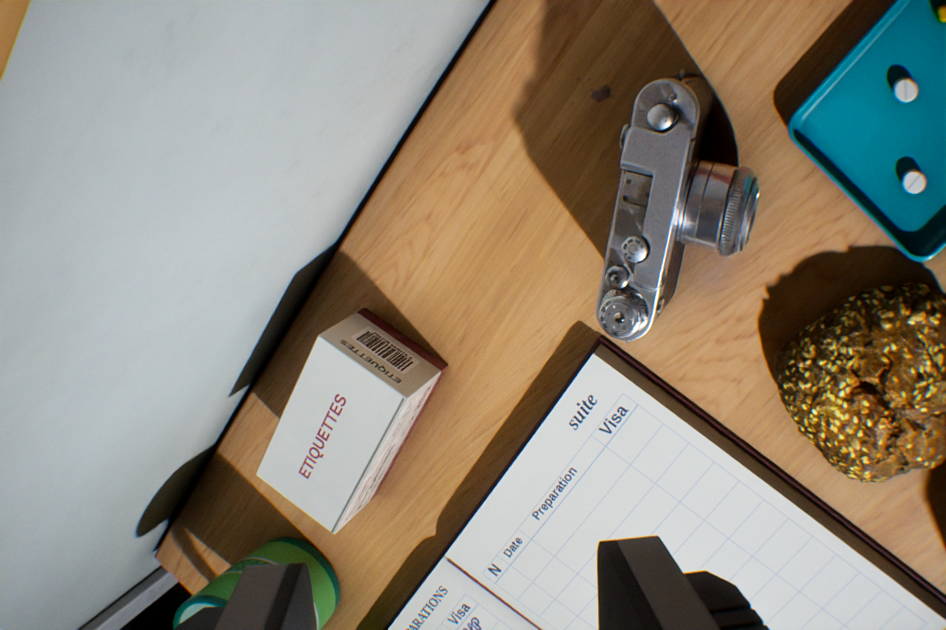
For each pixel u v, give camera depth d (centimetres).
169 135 35.9
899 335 47.5
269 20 36.0
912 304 47.5
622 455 57.9
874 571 53.2
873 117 47.4
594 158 54.8
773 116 49.9
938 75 45.2
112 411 50.9
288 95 42.3
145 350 49.1
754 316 53.6
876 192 48.4
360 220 62.4
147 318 46.4
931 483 51.8
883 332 47.8
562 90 54.4
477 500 65.1
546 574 62.7
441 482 65.8
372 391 58.3
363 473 60.5
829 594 54.8
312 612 10.8
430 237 60.7
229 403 69.8
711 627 8.1
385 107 53.7
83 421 48.3
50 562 59.2
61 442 47.6
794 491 55.1
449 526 66.7
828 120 48.4
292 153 47.4
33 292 35.1
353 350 59.1
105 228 36.7
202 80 35.1
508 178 57.4
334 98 46.8
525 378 60.8
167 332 50.0
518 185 57.2
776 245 51.9
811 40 47.8
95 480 56.1
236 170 43.3
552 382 60.1
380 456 60.7
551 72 54.3
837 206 49.8
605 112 53.7
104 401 48.9
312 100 44.8
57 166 30.8
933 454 49.3
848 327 48.8
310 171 51.2
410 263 61.8
